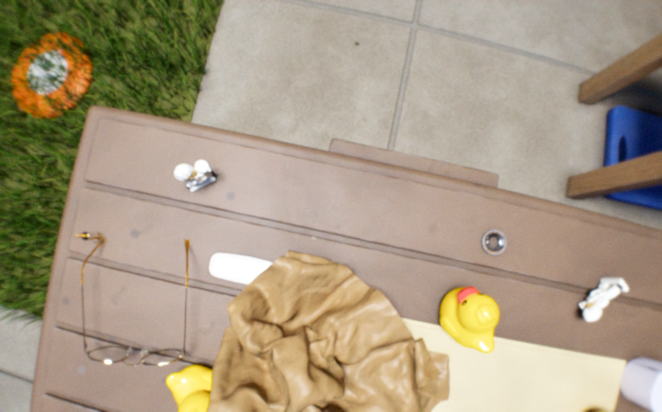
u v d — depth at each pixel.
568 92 1.050
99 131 0.490
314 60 1.059
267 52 1.061
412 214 0.483
